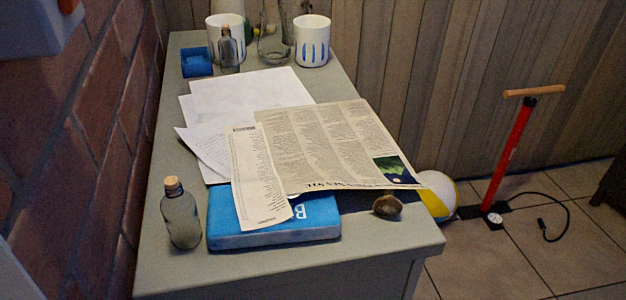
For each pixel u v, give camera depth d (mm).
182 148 636
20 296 277
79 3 304
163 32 1003
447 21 1283
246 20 939
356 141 657
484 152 1726
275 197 495
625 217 1667
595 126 1778
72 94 392
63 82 369
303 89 787
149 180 577
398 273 542
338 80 821
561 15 1365
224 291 463
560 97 1614
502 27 1345
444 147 1650
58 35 258
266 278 465
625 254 1517
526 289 1391
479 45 1370
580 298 1368
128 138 561
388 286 558
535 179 1844
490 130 1648
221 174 580
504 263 1476
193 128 668
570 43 1450
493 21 1322
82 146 392
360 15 1208
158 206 537
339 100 760
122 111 548
